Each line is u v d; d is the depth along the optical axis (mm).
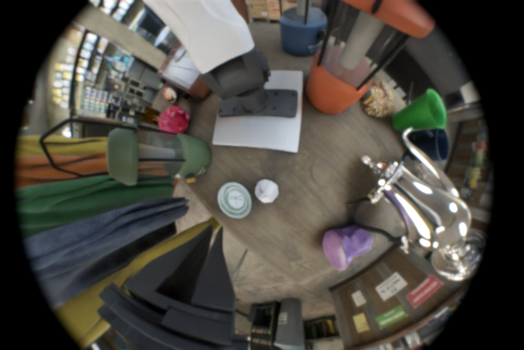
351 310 424
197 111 264
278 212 234
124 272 69
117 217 117
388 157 130
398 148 113
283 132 195
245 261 1283
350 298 564
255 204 249
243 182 250
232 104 206
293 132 189
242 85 96
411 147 55
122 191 179
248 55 57
